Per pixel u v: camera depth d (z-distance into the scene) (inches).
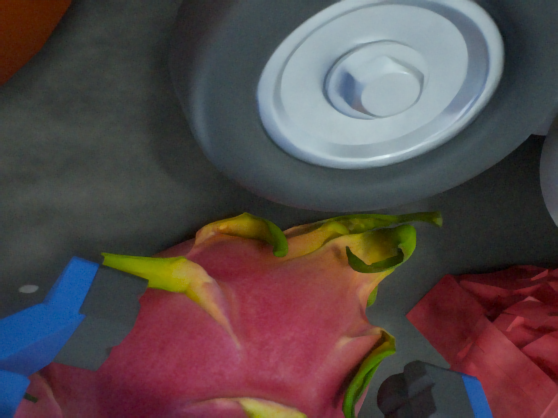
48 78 5.03
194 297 5.01
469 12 3.67
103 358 4.49
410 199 4.51
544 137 6.86
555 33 3.70
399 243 5.32
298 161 4.21
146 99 5.37
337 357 5.25
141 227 6.47
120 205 6.18
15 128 5.29
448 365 10.37
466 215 7.55
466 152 4.34
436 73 4.11
